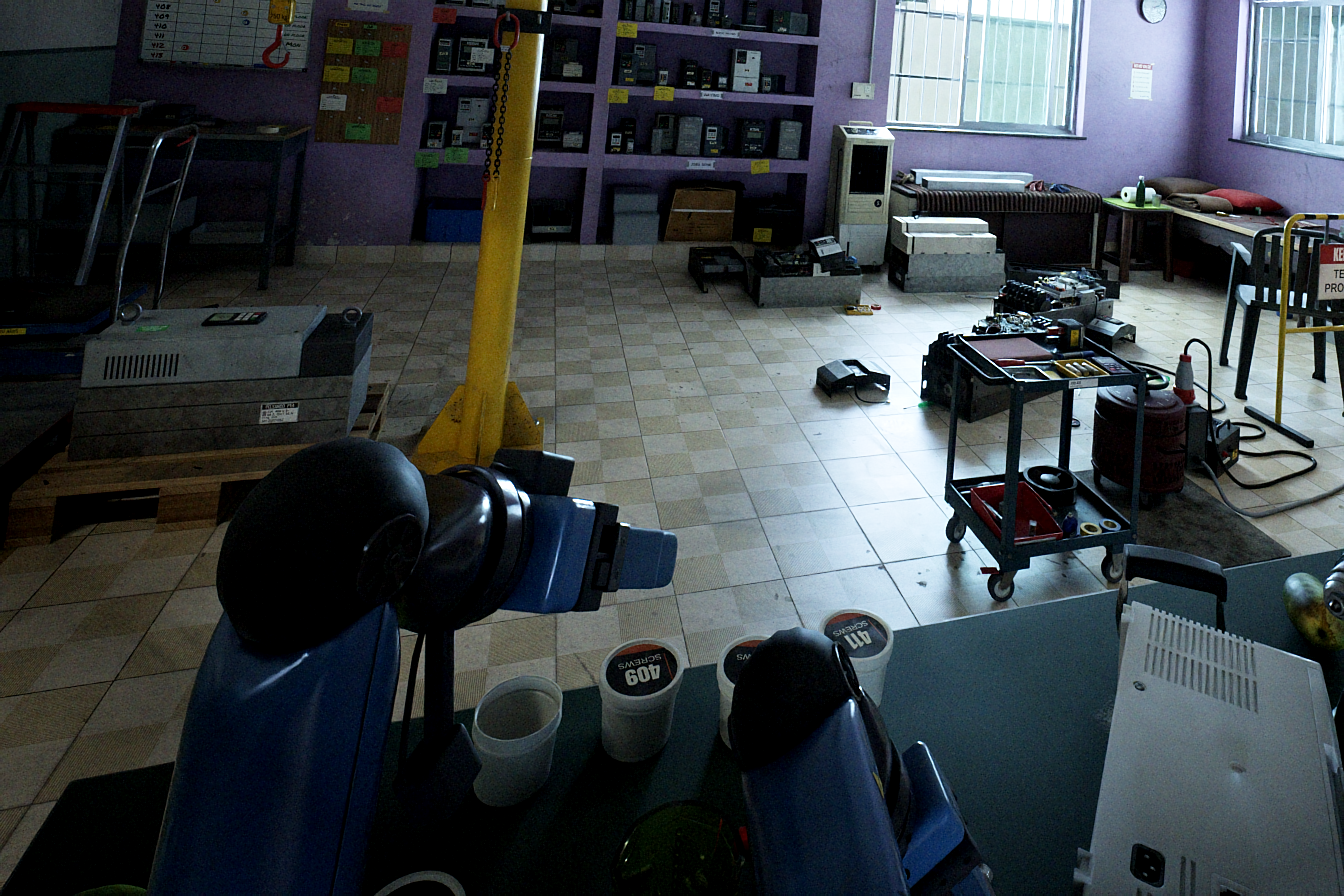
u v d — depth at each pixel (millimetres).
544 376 3521
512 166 2852
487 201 2850
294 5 2696
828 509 2689
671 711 819
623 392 3429
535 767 749
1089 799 795
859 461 3019
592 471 2800
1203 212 6001
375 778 333
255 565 314
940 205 5664
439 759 362
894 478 2920
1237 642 832
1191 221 5996
